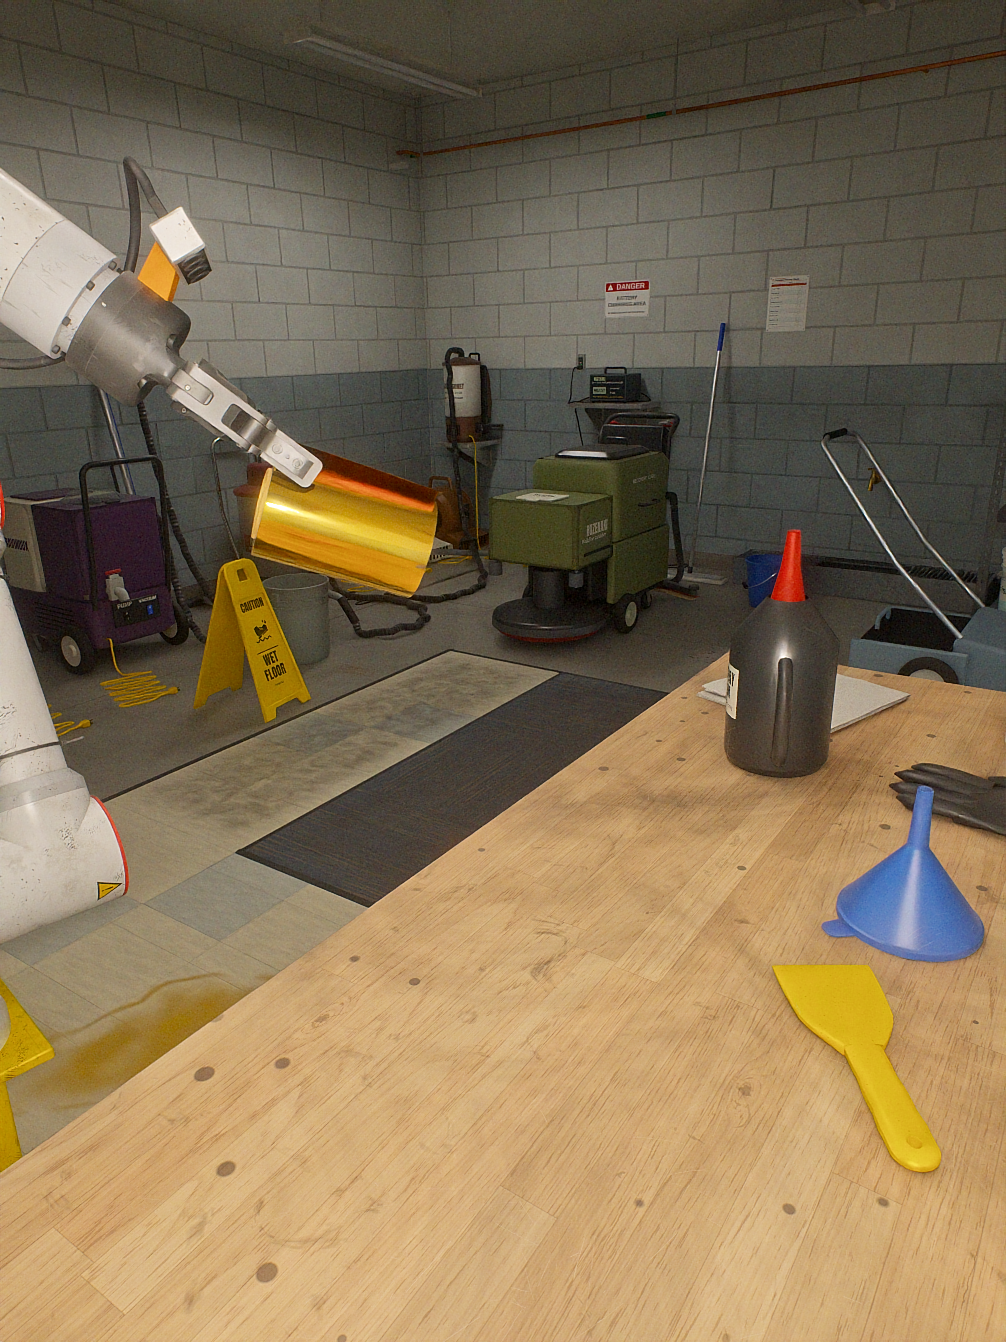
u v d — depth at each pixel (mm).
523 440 6466
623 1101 620
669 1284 502
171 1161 584
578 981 736
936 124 4631
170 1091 638
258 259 5385
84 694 3985
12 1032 975
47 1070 1904
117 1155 589
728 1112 610
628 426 4943
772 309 5293
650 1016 697
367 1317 489
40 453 4532
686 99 5247
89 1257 525
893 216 4839
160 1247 529
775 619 1033
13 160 4221
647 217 5550
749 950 769
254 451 623
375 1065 655
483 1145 589
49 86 4297
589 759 1126
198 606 5319
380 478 682
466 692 3904
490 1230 533
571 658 4308
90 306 592
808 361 5265
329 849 2695
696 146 5285
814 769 1071
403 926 810
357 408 6241
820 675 1029
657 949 773
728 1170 568
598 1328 481
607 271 5782
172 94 4790
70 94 4378
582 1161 576
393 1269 513
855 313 5062
